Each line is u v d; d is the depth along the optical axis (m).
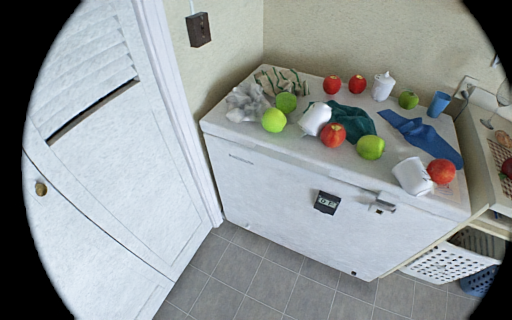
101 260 0.640
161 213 0.874
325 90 0.903
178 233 1.047
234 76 0.994
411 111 0.875
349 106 0.854
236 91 0.829
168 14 0.553
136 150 0.655
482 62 0.750
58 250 0.483
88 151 0.498
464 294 1.128
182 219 1.041
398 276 1.226
